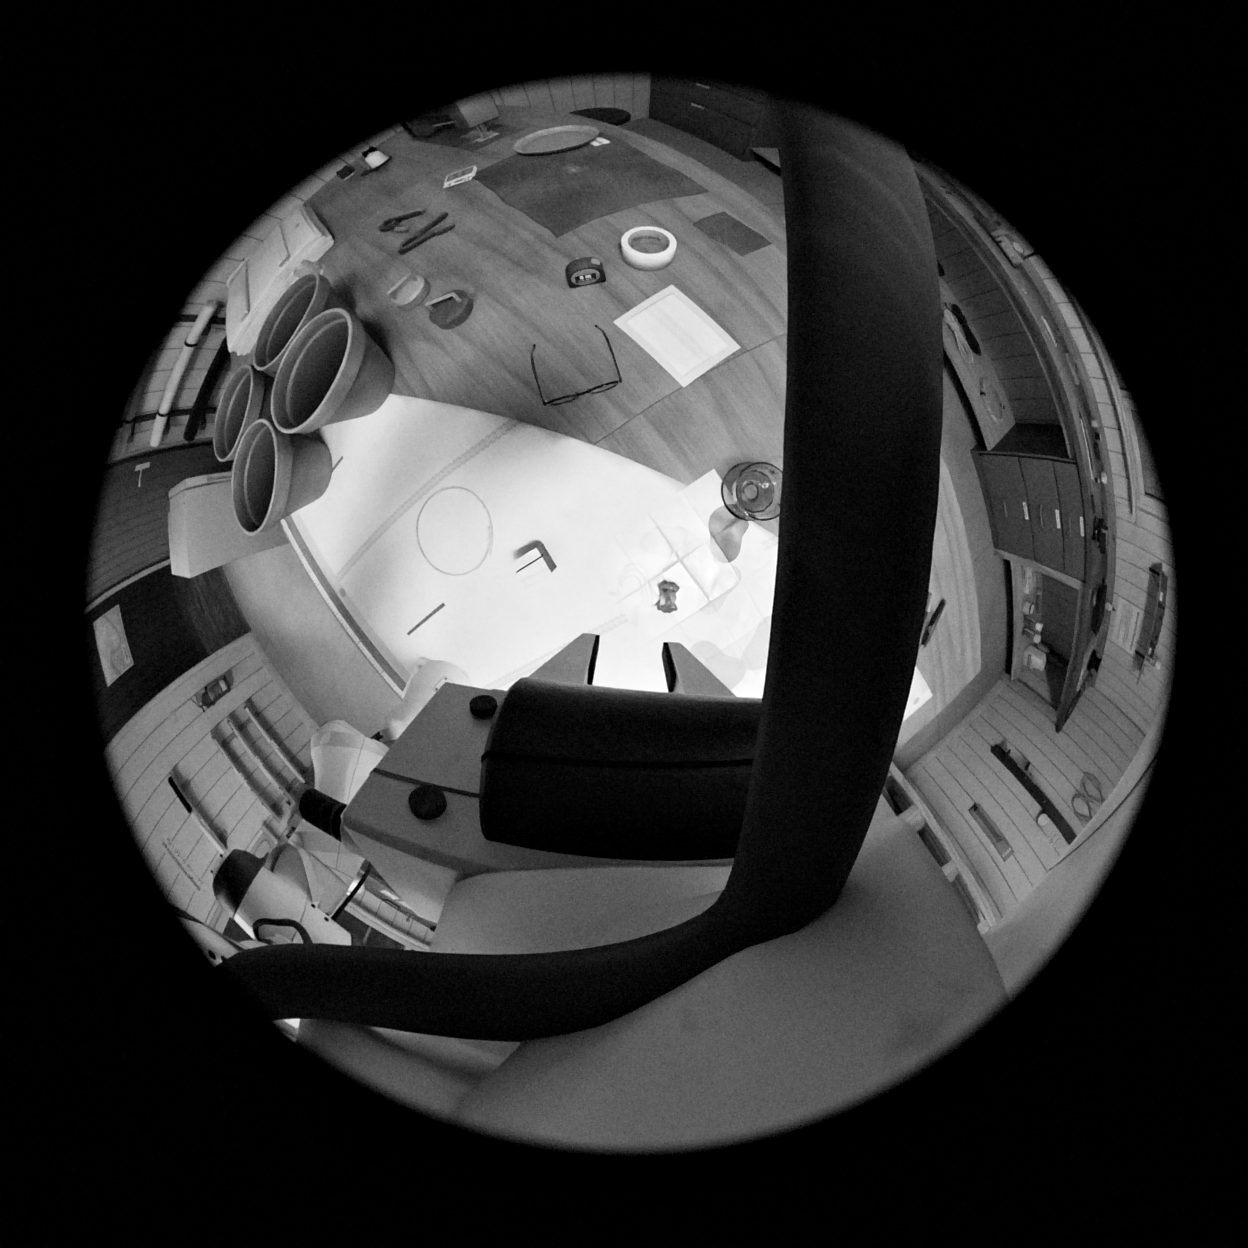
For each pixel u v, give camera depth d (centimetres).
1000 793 114.0
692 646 69.1
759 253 39.2
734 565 63.4
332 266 29.3
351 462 54.1
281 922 7.0
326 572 62.6
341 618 66.8
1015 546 112.5
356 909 112.1
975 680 172.5
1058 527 69.0
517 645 69.0
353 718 177.3
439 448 54.8
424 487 57.4
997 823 100.3
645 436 55.4
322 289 22.5
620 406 53.5
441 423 53.1
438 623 67.3
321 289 22.2
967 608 66.7
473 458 56.0
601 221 36.7
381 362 40.6
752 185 64.6
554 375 51.1
